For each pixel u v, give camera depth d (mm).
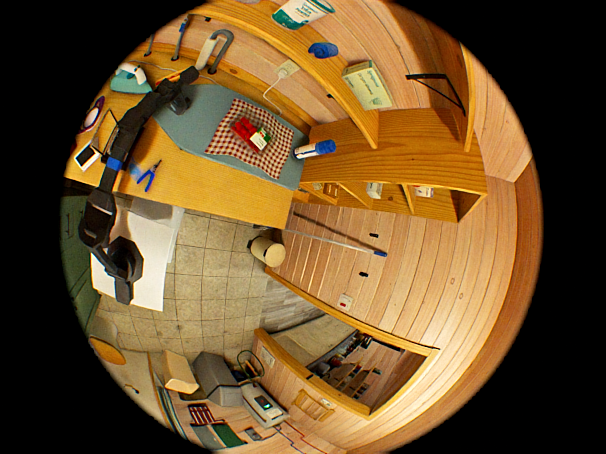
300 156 669
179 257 1152
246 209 671
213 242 1396
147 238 414
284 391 1271
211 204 555
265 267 1899
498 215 385
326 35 223
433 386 347
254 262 1775
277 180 662
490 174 415
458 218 594
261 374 1645
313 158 819
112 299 531
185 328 1171
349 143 664
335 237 1306
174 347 1021
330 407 814
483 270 440
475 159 253
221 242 1459
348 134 675
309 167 828
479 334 299
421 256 799
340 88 321
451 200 648
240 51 307
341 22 150
